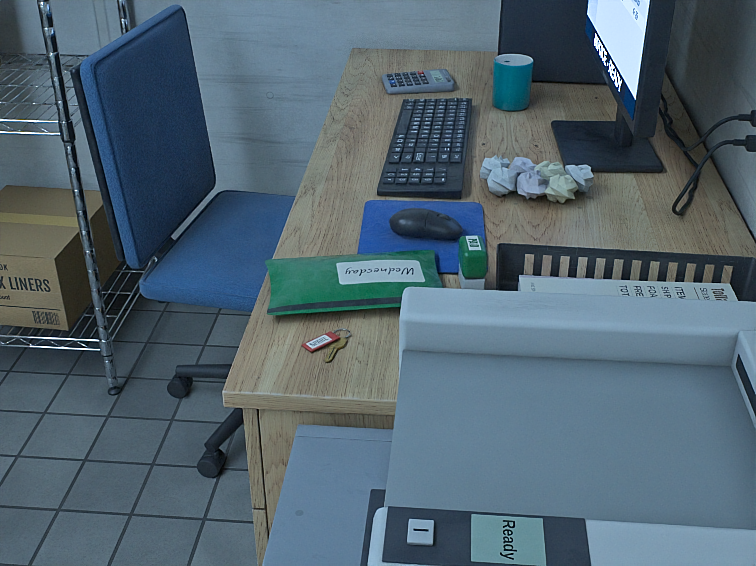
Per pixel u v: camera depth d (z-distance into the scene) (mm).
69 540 1912
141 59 1856
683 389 868
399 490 755
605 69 1677
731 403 850
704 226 1481
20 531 1934
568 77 2044
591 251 1288
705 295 1246
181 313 2639
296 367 1162
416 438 809
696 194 1580
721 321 893
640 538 657
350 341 1210
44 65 2286
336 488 1023
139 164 1863
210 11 2291
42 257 2179
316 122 2413
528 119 1876
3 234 2276
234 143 2463
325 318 1257
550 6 1973
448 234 1415
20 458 2124
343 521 981
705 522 724
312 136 2433
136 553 1882
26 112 2470
